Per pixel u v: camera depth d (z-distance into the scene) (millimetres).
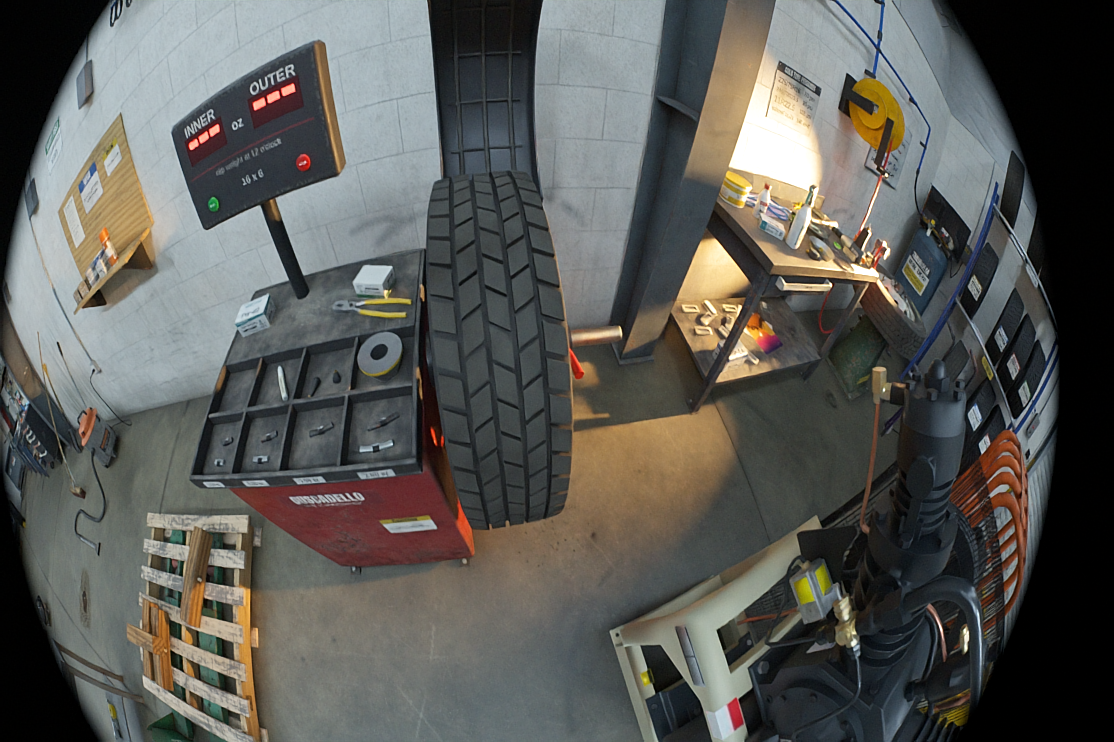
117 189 528
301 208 1126
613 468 1527
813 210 1399
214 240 1040
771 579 604
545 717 930
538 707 954
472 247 479
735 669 500
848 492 1364
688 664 563
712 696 472
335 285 824
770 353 1662
